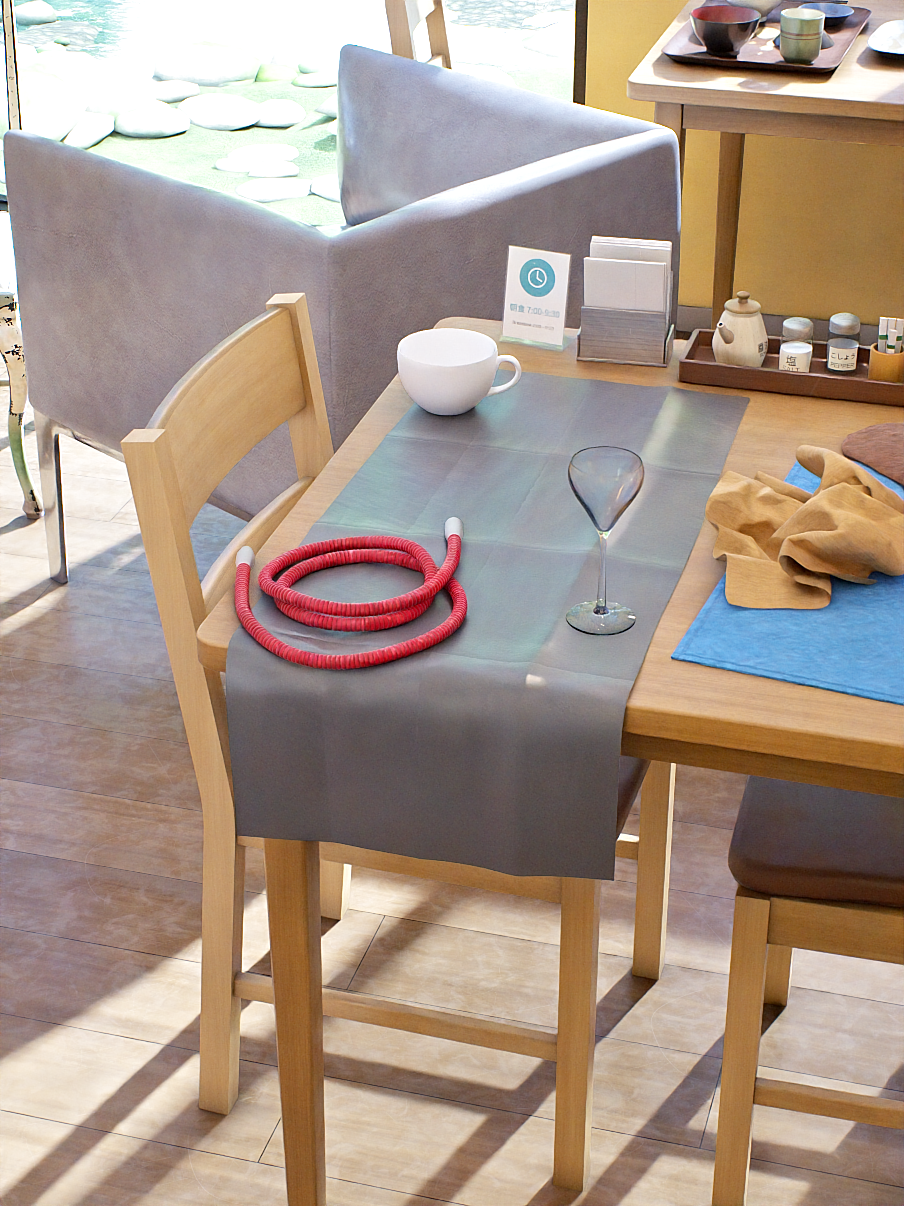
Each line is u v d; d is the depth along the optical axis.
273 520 2.348
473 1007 2.573
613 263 2.336
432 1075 2.469
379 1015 2.288
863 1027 2.542
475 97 3.328
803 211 4.227
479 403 2.306
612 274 2.346
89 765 3.020
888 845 2.084
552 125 3.223
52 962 2.644
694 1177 2.330
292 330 2.350
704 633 1.882
